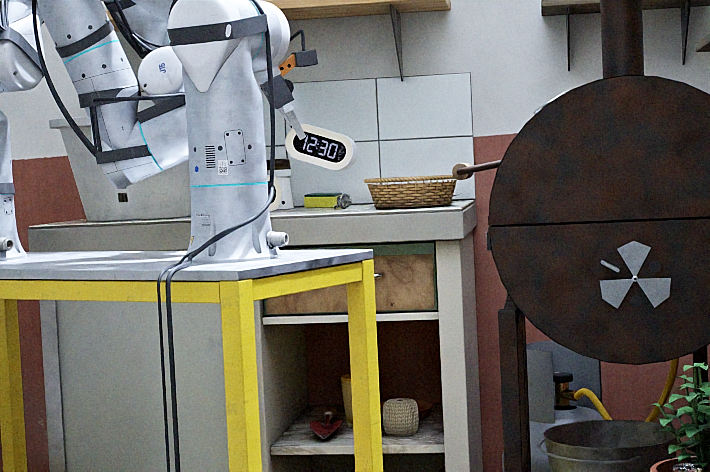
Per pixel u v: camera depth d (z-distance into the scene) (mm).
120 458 2674
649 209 1689
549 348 2749
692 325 1690
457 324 2568
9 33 2270
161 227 2613
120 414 2668
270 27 2076
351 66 3070
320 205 2949
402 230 2543
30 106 3191
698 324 1689
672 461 1504
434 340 3081
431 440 2660
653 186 1687
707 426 1407
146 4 2149
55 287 2031
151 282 1924
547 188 1707
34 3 2251
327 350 3120
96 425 2677
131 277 1943
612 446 2221
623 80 1684
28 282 2062
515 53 3013
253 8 2049
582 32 2988
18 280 2075
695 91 1672
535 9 3000
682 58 2951
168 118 2229
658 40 2965
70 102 3175
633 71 1735
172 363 1863
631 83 1683
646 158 1686
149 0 2136
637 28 1736
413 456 3105
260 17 2037
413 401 2730
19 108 3195
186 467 2654
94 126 2217
